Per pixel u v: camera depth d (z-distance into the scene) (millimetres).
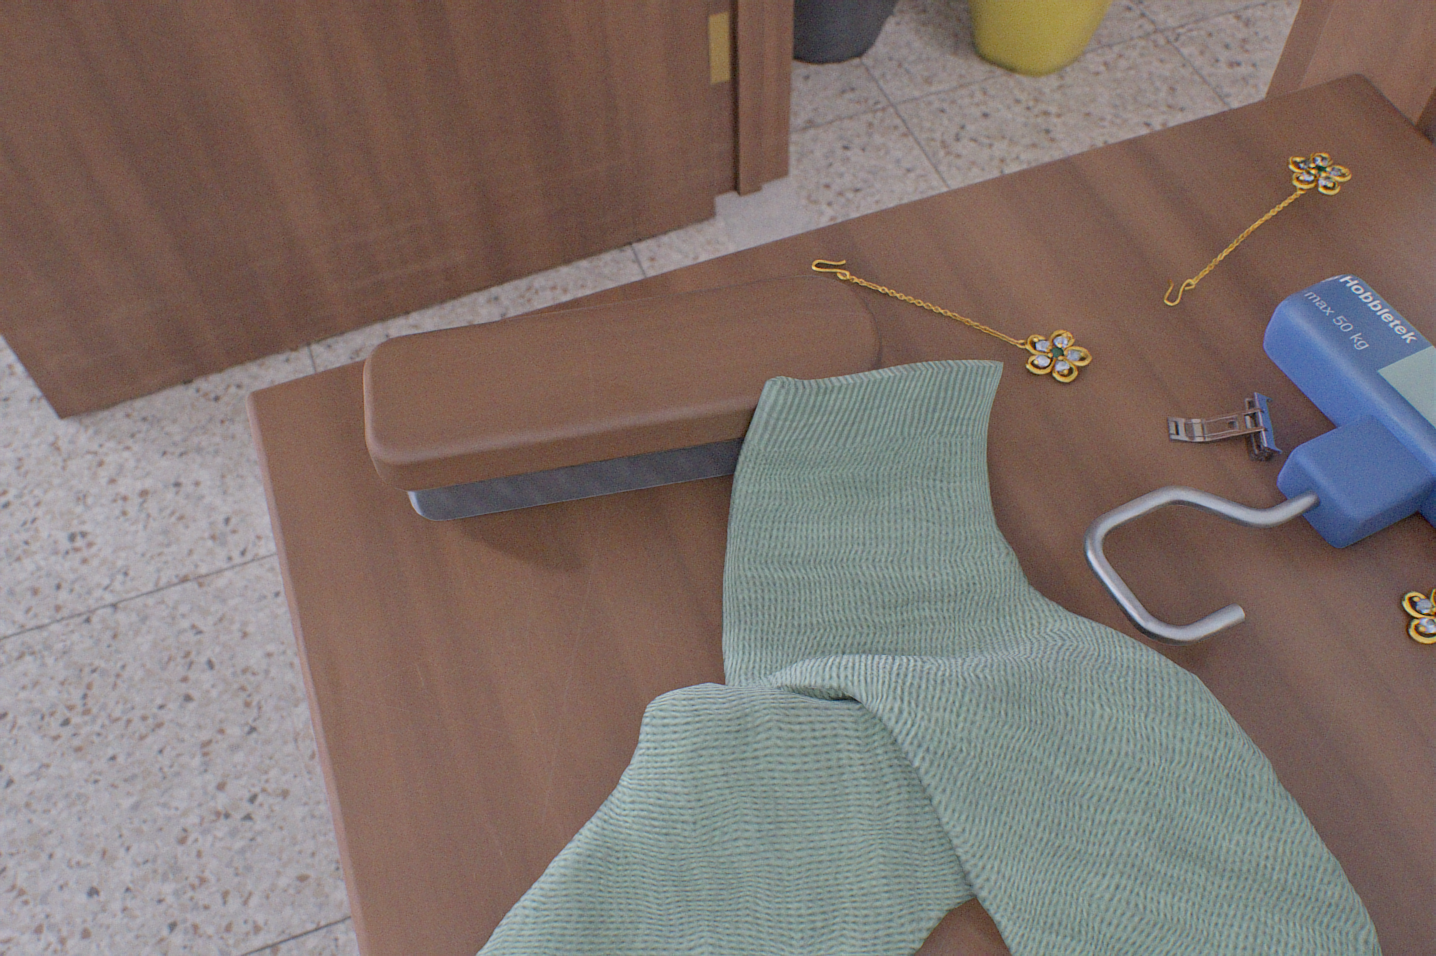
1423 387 408
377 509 432
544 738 384
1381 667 386
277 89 1287
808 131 1744
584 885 348
